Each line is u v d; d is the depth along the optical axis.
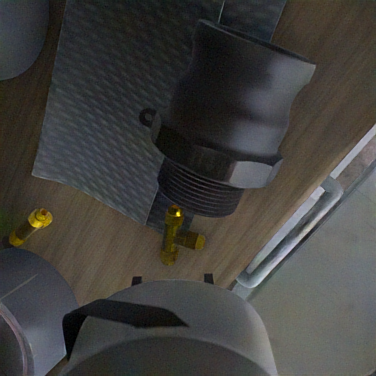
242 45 0.176
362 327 0.388
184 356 0.123
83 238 0.317
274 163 0.202
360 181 0.357
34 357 0.300
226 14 0.228
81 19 0.247
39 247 0.338
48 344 0.312
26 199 0.328
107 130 0.277
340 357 0.405
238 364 0.127
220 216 0.217
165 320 0.138
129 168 0.279
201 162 0.191
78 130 0.283
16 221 0.339
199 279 0.287
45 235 0.331
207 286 0.181
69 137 0.285
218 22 0.230
